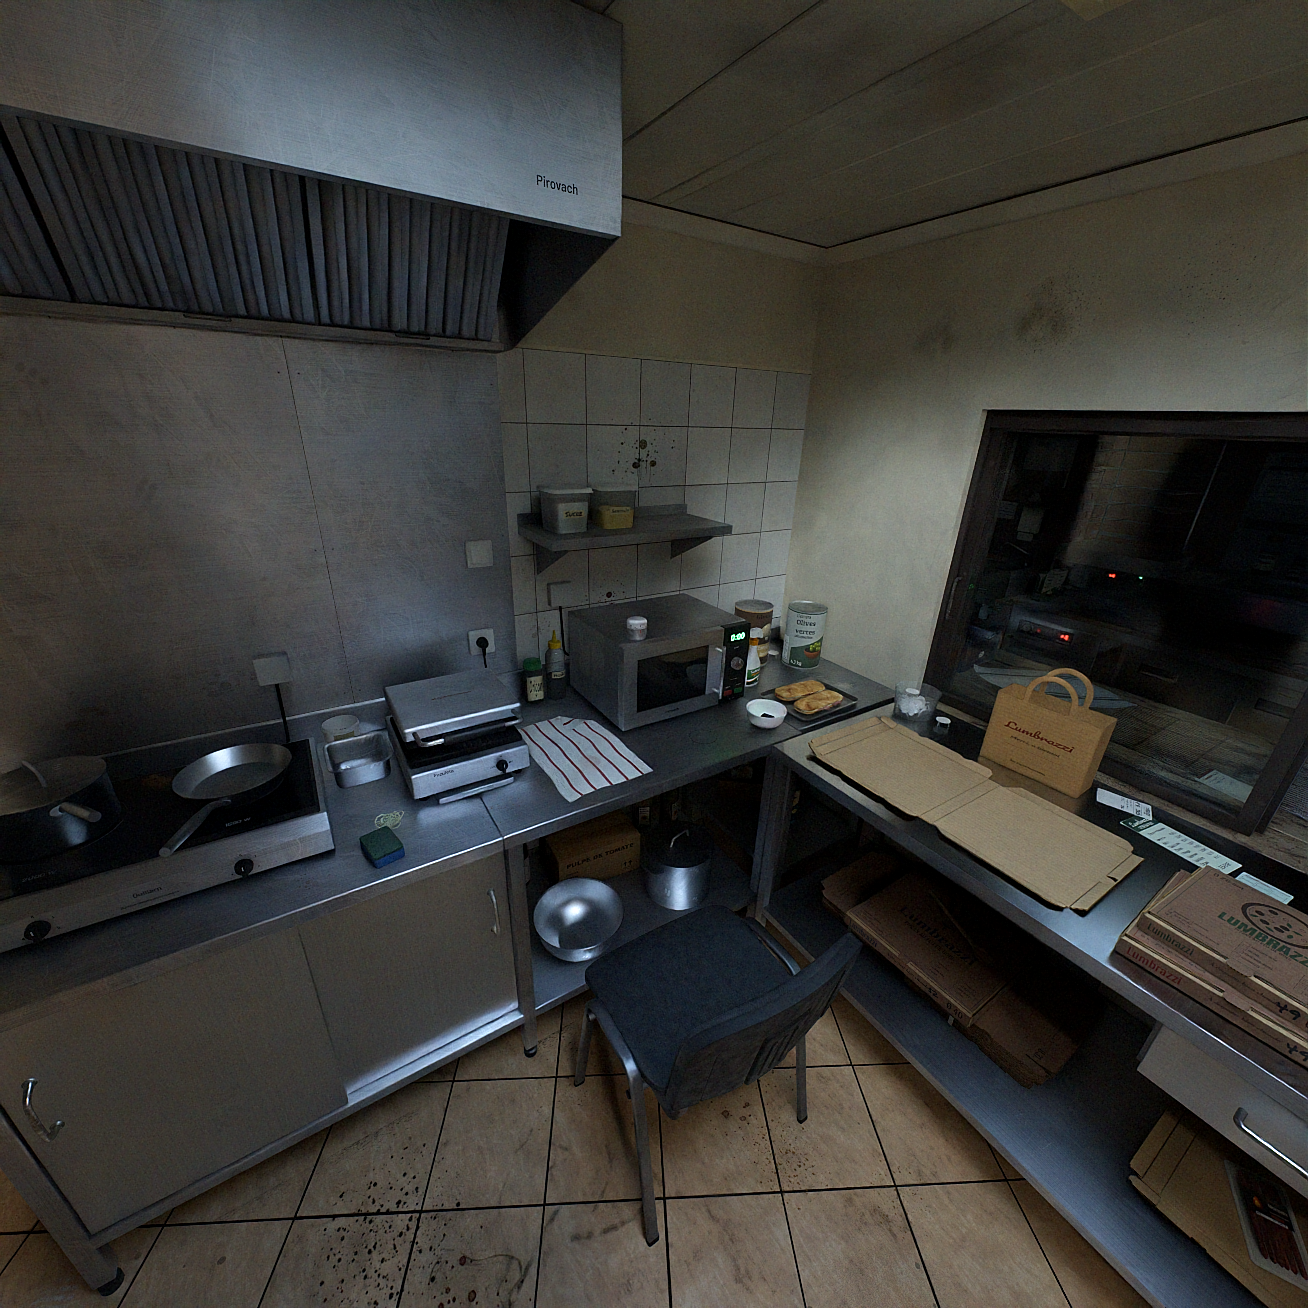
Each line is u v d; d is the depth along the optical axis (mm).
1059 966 1845
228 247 1138
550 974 1803
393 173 814
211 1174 1310
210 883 1169
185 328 1264
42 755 1390
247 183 1062
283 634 1576
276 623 1557
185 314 1199
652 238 1736
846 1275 1337
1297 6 824
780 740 1813
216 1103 1252
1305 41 896
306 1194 1444
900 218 1726
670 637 1785
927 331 1829
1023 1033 1552
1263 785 1396
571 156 924
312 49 730
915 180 1453
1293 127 1125
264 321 1269
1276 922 1090
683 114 1173
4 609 1266
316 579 1572
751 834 2372
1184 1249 1214
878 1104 1674
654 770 1636
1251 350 1249
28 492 1223
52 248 1096
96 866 1104
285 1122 1368
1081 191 1422
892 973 1803
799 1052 1564
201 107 697
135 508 1323
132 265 1104
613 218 991
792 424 2276
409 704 1513
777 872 2177
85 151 954
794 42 939
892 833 1452
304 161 761
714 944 1602
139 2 645
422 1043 1542
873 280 1949
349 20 738
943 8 851
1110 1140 1396
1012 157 1312
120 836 1182
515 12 824
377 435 1530
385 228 1215
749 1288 1312
